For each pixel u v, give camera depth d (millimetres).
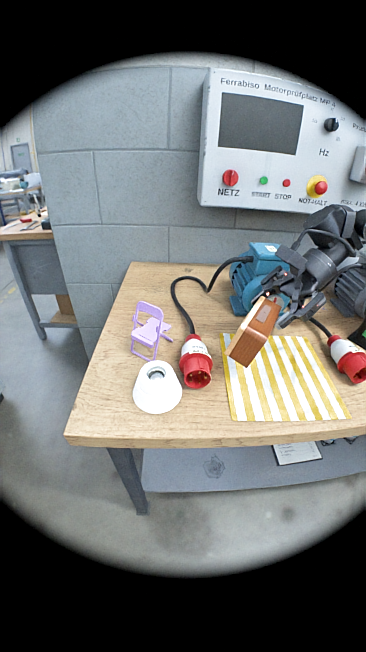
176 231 860
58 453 1072
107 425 367
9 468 971
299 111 521
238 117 535
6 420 1179
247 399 418
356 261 660
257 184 636
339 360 461
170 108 629
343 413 394
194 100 617
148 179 750
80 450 1097
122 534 818
